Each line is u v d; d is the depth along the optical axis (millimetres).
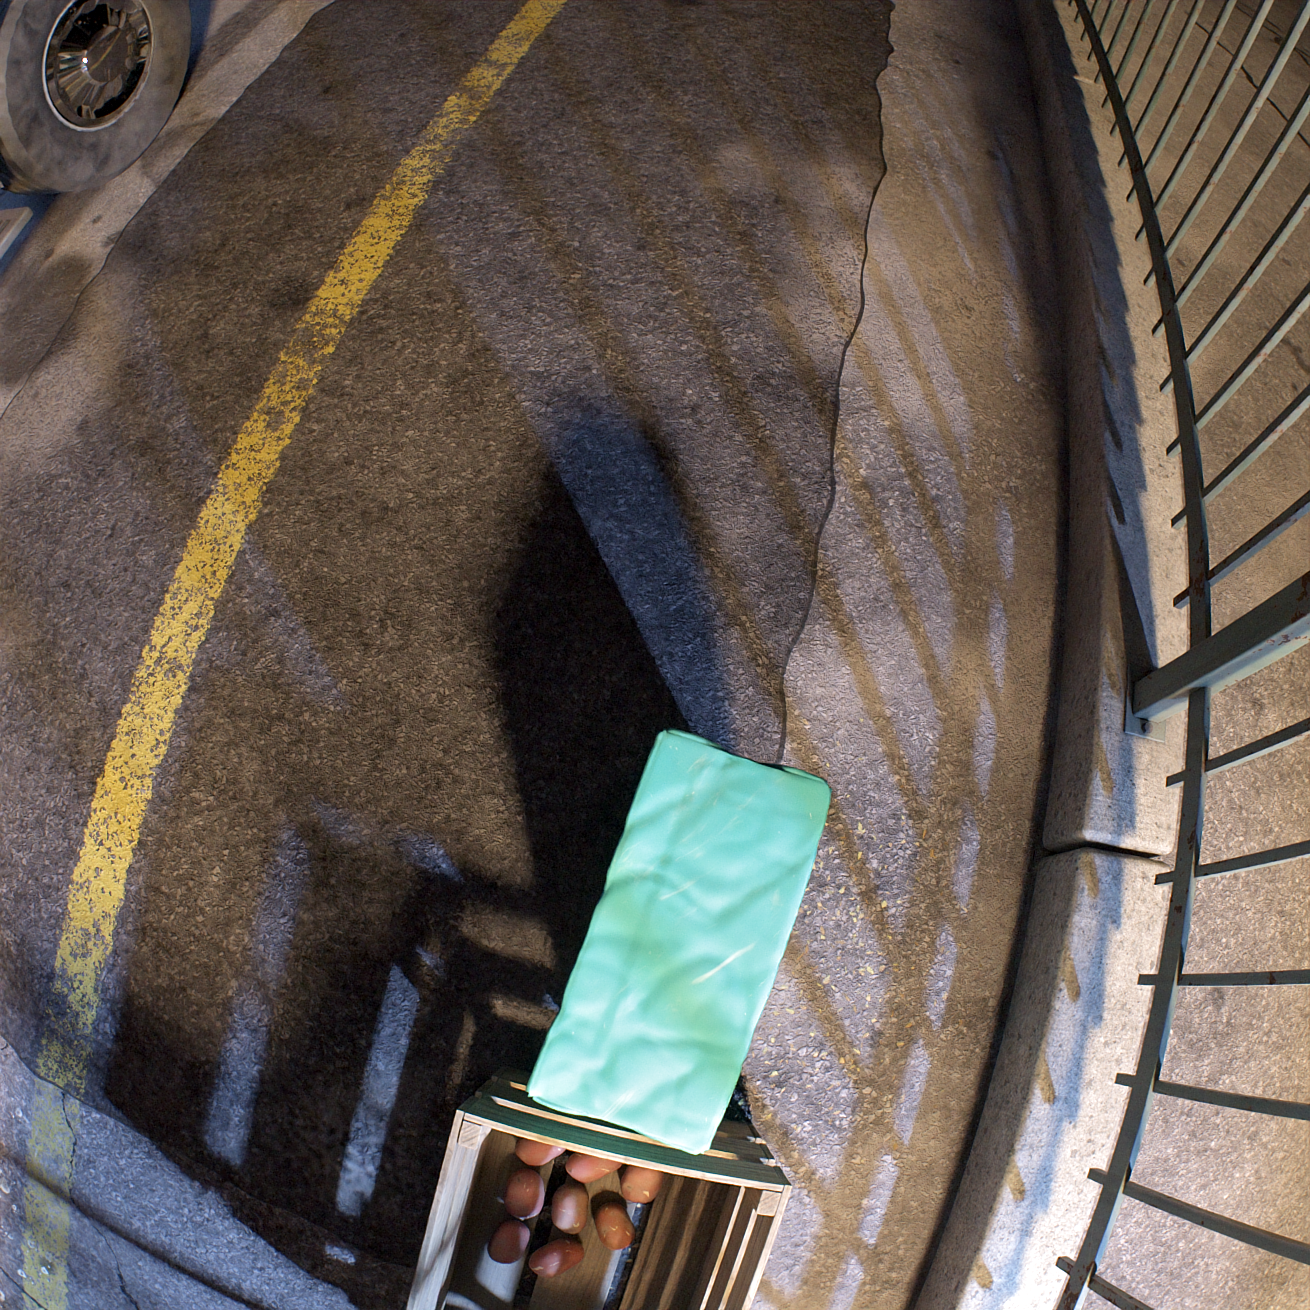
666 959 590
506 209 1464
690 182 1490
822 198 1482
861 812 1103
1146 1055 741
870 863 1081
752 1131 918
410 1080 981
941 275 1419
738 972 587
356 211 1475
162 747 1123
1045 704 1151
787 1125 965
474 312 1374
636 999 581
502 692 1156
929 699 1154
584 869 1079
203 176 1549
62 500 1265
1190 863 793
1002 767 1122
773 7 1769
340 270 1418
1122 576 1078
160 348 1371
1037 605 1202
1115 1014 881
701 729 1141
